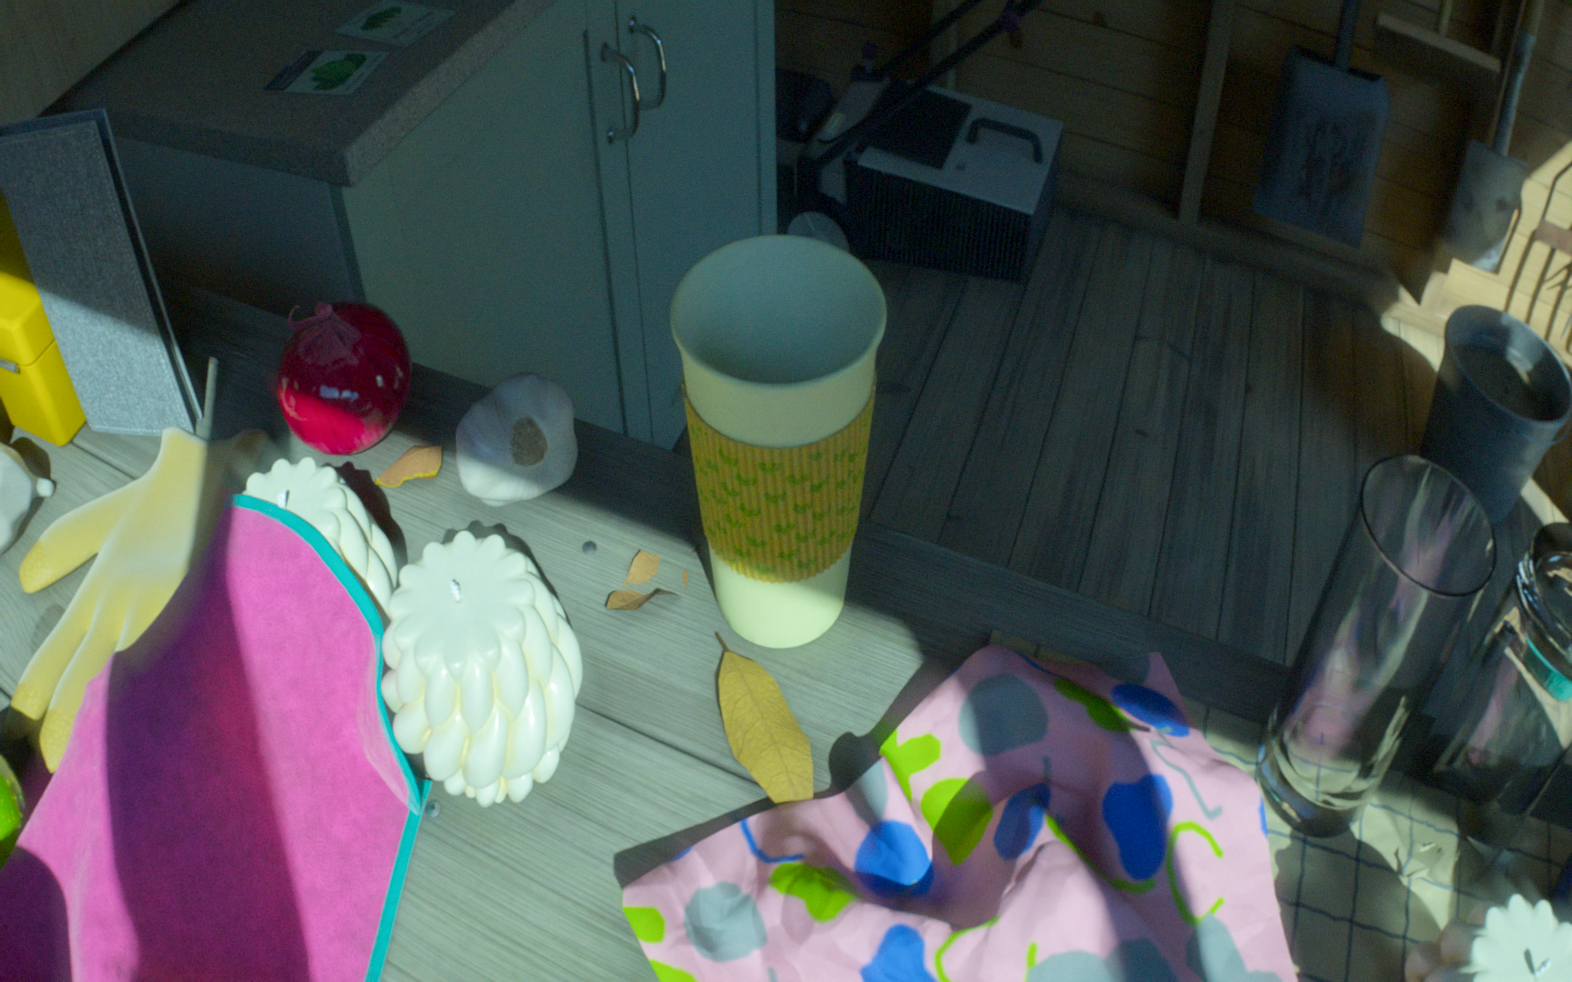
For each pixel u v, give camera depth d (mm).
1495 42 1726
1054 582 1746
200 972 393
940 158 2076
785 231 2189
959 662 529
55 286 581
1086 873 384
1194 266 2278
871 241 2168
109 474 628
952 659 530
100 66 1153
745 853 457
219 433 648
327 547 466
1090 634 536
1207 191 2303
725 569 517
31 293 603
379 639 475
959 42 2376
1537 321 2043
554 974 434
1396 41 1802
